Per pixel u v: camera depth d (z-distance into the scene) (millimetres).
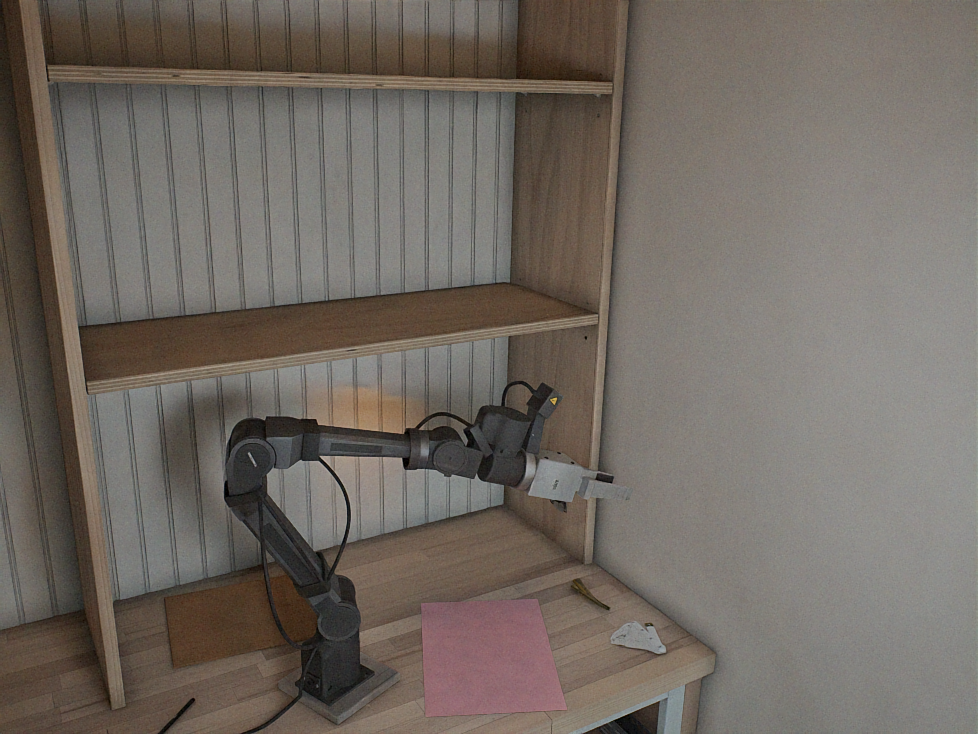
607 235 1508
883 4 1037
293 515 1682
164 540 1563
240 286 1510
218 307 1499
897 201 1057
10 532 1427
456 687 1344
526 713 1293
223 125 1422
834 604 1223
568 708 1306
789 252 1206
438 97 1600
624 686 1357
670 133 1373
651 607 1567
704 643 1470
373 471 1748
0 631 1455
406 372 1725
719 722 1465
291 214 1520
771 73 1190
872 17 1052
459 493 1874
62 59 1281
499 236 1749
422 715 1284
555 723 1287
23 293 1339
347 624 1271
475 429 1247
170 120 1379
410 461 1230
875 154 1073
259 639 1443
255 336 1357
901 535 1116
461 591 1603
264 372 1573
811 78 1137
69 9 1269
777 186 1208
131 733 1235
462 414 1821
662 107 1380
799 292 1201
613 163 1472
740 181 1264
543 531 1814
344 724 1262
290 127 1480
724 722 1455
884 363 1103
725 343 1334
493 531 1823
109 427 1460
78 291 1380
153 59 1343
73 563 1491
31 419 1394
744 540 1357
